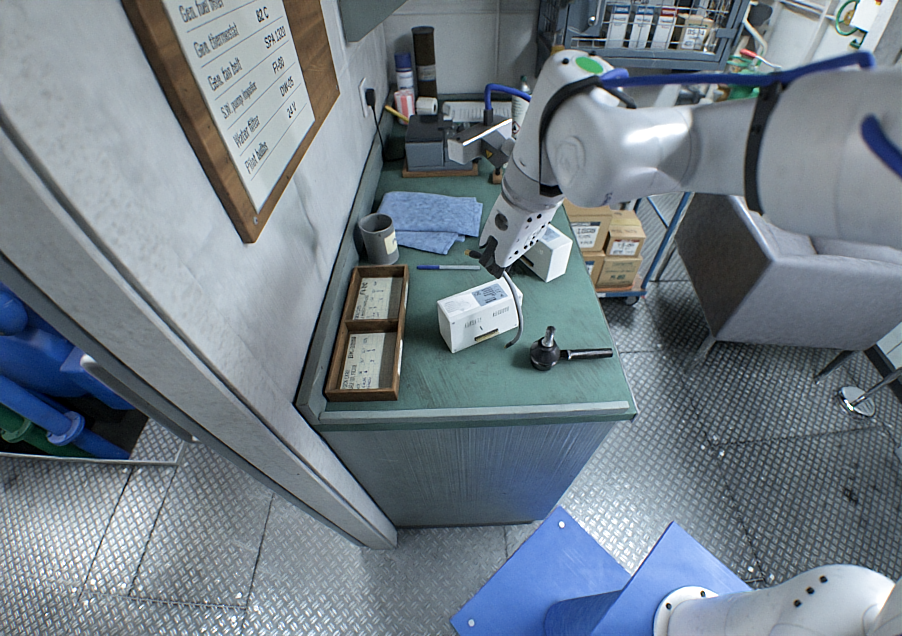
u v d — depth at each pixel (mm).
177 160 326
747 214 1317
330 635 1086
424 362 679
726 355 1766
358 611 1131
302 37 571
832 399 1587
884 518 1233
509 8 1321
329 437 649
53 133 202
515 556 1225
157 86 297
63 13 205
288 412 521
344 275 750
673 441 1491
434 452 717
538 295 786
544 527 1283
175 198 324
